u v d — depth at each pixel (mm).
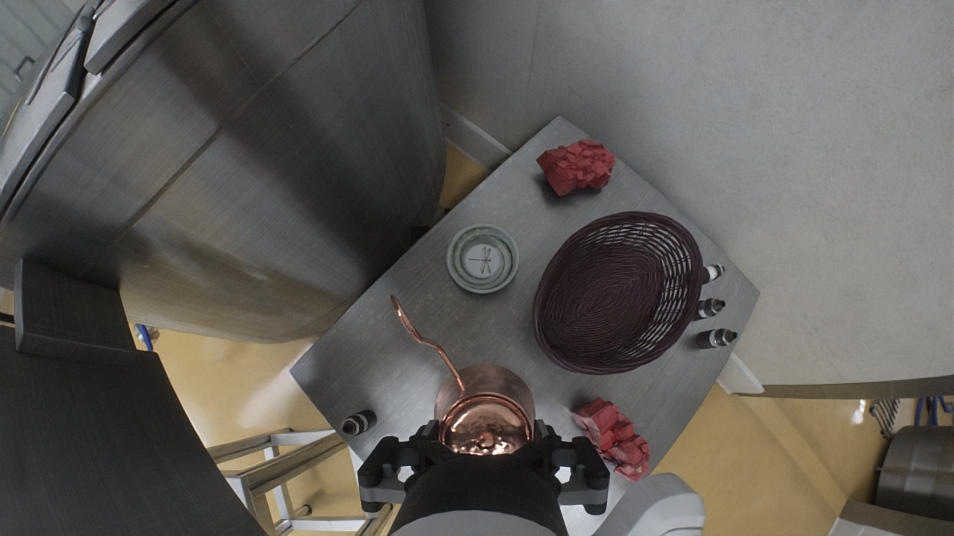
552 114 720
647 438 364
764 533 707
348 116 335
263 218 319
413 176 577
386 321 422
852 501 627
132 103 131
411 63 417
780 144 338
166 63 135
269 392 957
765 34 248
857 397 408
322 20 226
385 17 305
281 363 987
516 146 948
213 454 546
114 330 198
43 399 96
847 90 198
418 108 498
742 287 416
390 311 425
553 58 577
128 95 125
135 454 155
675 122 480
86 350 156
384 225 561
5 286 120
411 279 437
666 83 435
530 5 501
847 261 329
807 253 402
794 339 538
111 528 89
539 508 94
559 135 499
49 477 68
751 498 768
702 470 829
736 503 771
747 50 285
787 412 851
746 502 766
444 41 772
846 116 220
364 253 559
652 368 391
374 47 313
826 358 467
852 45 158
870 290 304
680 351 395
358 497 856
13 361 81
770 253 481
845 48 168
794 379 601
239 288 376
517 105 789
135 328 657
